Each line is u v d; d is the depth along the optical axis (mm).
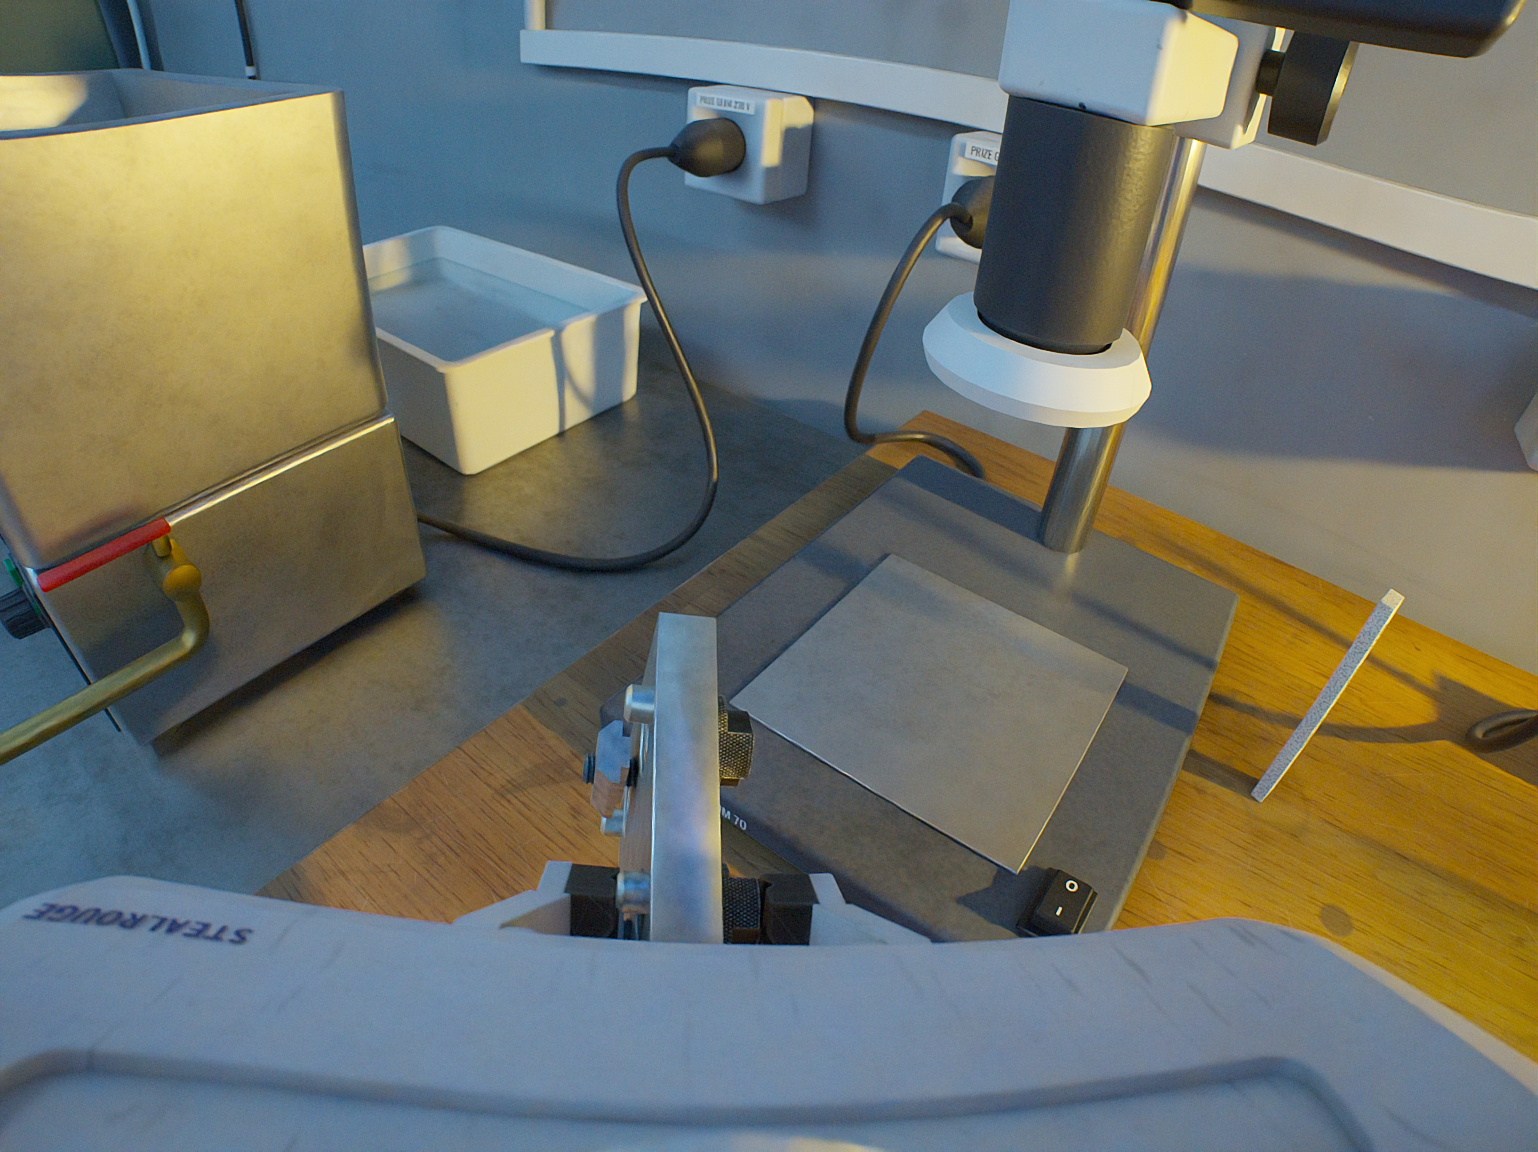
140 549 298
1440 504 389
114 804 311
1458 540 389
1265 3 145
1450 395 364
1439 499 388
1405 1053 76
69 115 421
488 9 666
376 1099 69
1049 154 189
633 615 450
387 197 903
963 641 347
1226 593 387
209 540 325
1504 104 301
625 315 601
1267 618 404
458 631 428
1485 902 262
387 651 411
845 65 482
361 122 872
